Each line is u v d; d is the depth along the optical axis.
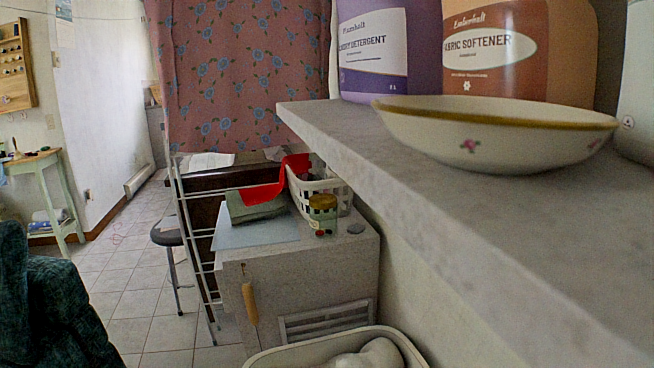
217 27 0.703
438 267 0.070
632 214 0.057
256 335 0.695
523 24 0.136
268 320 0.689
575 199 0.068
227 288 0.639
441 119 0.076
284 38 0.787
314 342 0.565
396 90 0.280
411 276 0.599
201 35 0.700
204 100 0.751
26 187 1.783
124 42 2.955
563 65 0.133
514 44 0.144
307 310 0.709
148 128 3.800
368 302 0.734
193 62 0.709
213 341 1.182
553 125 0.062
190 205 1.141
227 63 0.736
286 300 0.683
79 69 1.997
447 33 0.207
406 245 0.610
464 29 0.183
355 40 0.312
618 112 0.106
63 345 0.699
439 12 0.263
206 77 0.736
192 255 1.197
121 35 2.857
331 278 0.696
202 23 0.692
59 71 1.708
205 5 0.679
